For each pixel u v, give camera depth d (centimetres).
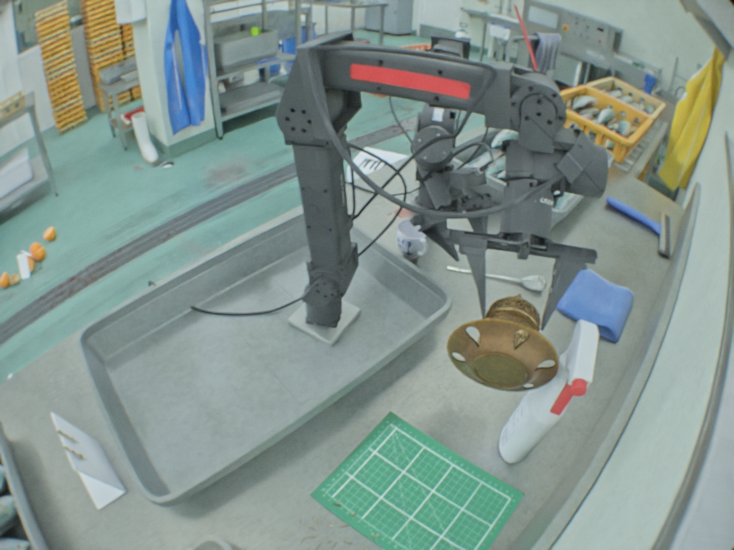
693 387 27.7
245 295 76.0
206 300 74.3
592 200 105.8
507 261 85.1
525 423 47.1
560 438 55.9
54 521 39.6
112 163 292.9
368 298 76.4
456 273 82.0
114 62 373.4
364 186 103.8
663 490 20.0
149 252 212.0
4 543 30.6
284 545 44.4
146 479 44.5
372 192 101.3
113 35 336.4
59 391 57.0
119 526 42.3
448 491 50.5
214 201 249.3
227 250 73.9
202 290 73.3
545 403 43.9
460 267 83.3
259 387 62.1
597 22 355.5
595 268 84.6
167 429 55.2
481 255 41.5
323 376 64.2
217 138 314.7
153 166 281.4
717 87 126.2
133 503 45.6
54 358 61.9
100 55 338.9
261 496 49.4
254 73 389.5
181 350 66.2
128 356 64.2
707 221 63.4
